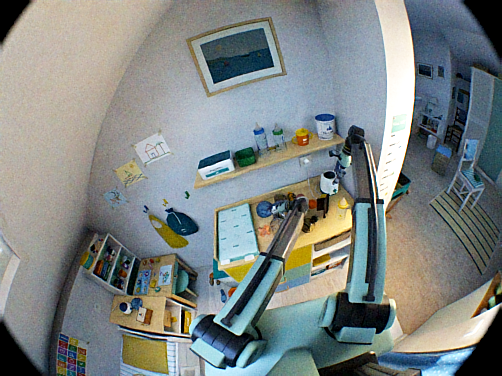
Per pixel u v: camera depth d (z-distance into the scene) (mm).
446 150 1337
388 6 203
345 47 506
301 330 341
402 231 1279
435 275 722
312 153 1013
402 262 1046
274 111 827
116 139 762
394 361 280
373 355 185
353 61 513
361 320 205
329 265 1211
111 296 1031
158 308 941
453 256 686
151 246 1376
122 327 921
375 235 286
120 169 875
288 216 674
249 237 895
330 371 201
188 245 1413
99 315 769
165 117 758
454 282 502
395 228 1350
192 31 529
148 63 576
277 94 773
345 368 191
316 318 356
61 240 616
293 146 871
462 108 1154
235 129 860
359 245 314
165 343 789
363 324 198
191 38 537
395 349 405
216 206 1166
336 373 189
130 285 1338
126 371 500
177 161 918
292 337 331
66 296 582
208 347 241
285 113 840
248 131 877
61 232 602
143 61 563
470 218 737
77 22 120
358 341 180
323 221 871
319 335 310
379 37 308
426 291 683
